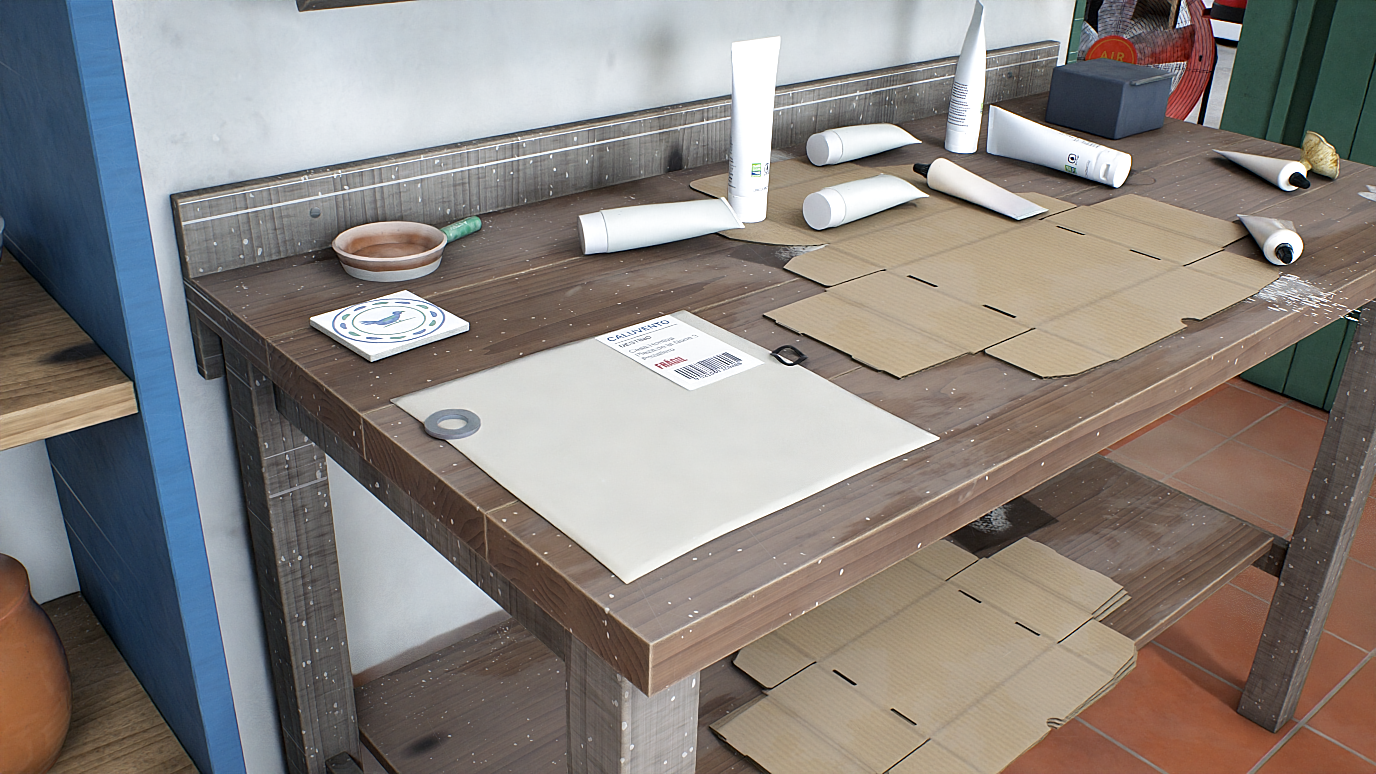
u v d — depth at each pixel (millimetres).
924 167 1325
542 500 741
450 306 1005
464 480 762
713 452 802
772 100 1174
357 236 1098
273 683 1287
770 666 1364
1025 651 1402
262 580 1177
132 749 926
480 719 1285
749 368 914
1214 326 1023
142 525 829
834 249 1149
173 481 774
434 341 940
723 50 1379
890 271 1103
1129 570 1570
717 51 1374
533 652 1386
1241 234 1231
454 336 953
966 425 849
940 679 1354
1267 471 2416
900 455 809
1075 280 1099
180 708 903
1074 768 1664
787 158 1423
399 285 1042
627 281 1067
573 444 805
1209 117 5067
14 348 772
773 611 688
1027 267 1124
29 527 1050
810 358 939
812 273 1091
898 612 1461
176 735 944
